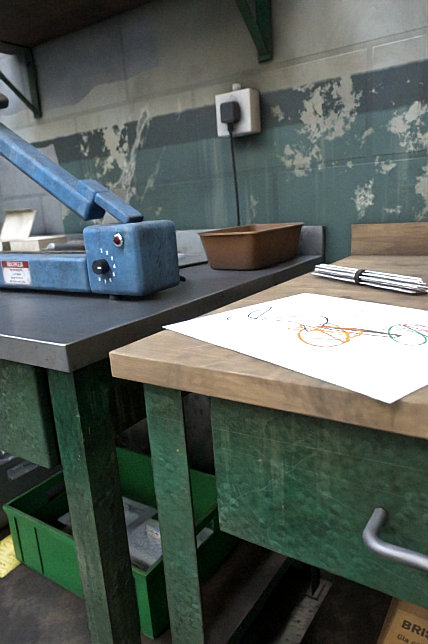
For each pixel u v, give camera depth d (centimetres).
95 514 55.9
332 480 37.0
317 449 37.1
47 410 58.1
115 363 44.4
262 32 97.9
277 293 65.3
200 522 93.7
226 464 42.7
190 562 48.2
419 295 57.8
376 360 36.8
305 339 43.5
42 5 108.6
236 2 90.7
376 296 59.0
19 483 121.8
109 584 58.7
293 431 37.9
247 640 107.6
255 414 39.6
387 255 93.6
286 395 34.9
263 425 39.4
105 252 66.6
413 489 33.5
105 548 57.7
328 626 86.4
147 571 82.1
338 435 35.8
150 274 65.8
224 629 87.4
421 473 32.9
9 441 63.0
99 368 54.7
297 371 36.1
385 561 36.1
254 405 39.4
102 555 57.4
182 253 121.4
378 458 34.4
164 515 48.8
